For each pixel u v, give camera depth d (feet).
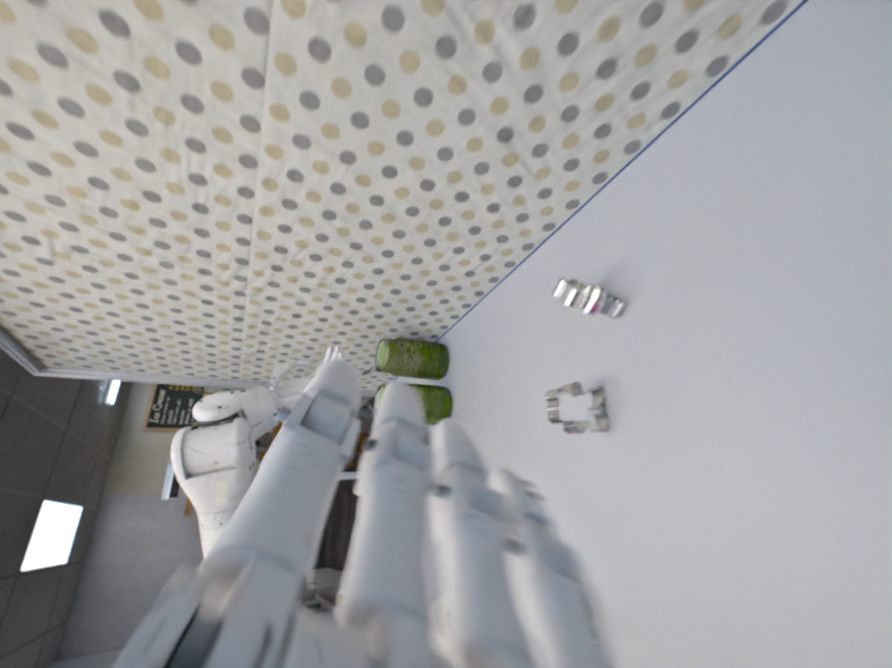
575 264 2.027
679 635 1.339
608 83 1.446
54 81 1.291
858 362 1.034
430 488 0.273
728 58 1.398
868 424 1.002
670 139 1.626
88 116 1.405
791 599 1.091
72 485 13.420
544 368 2.134
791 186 1.221
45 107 1.364
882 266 1.018
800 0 1.249
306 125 1.502
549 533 0.316
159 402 18.780
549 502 1.967
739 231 1.339
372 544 0.205
